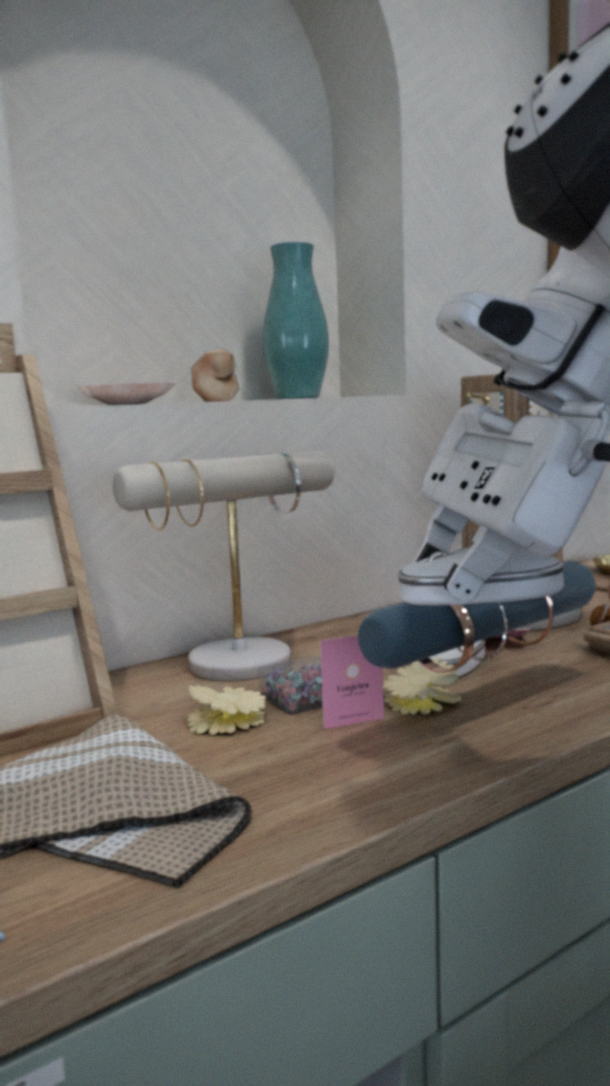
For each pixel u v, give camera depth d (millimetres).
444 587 528
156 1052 452
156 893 480
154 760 596
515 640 771
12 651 721
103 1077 434
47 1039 418
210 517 953
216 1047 476
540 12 1182
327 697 708
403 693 740
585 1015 719
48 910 468
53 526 767
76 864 514
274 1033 501
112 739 617
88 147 964
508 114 1166
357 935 533
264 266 1121
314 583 1053
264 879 490
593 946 701
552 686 792
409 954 565
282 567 1021
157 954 446
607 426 449
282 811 571
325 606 1068
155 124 1009
